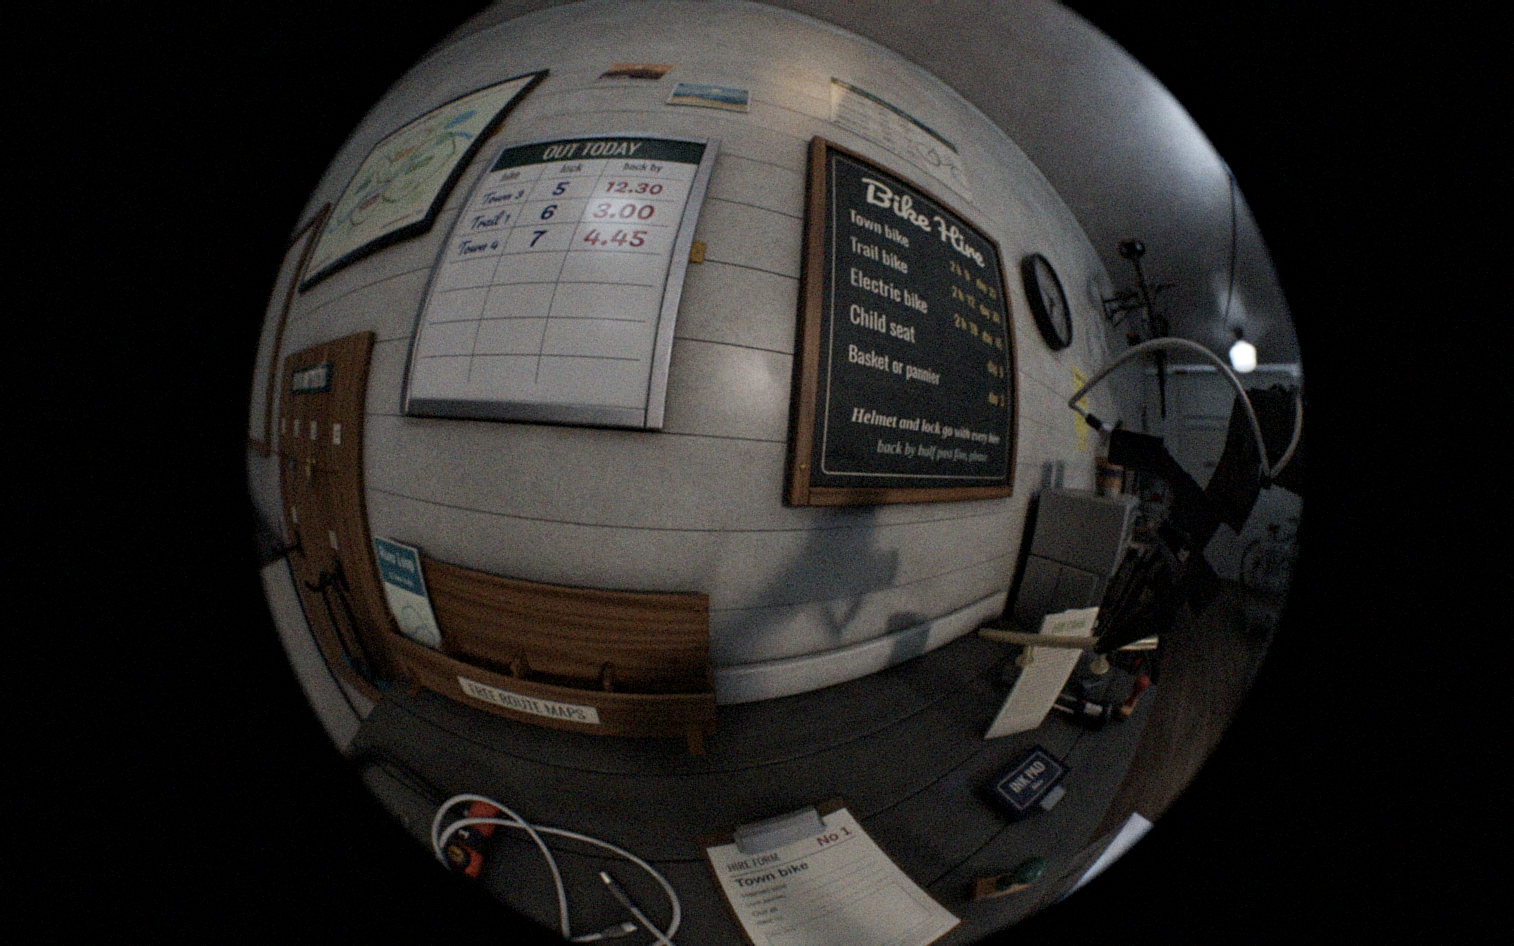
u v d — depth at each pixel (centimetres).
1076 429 70.4
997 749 19.4
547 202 22.6
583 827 8.6
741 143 31.5
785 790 19.3
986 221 51.5
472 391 22.3
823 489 36.0
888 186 39.0
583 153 22.8
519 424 26.0
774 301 35.0
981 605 50.8
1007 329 50.3
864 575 41.4
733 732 28.2
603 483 29.7
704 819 14.2
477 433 24.0
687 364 32.1
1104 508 37.9
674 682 30.1
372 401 15.7
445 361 20.4
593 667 26.7
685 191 28.6
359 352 12.2
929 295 41.8
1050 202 79.0
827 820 14.6
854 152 35.8
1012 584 58.9
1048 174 74.1
